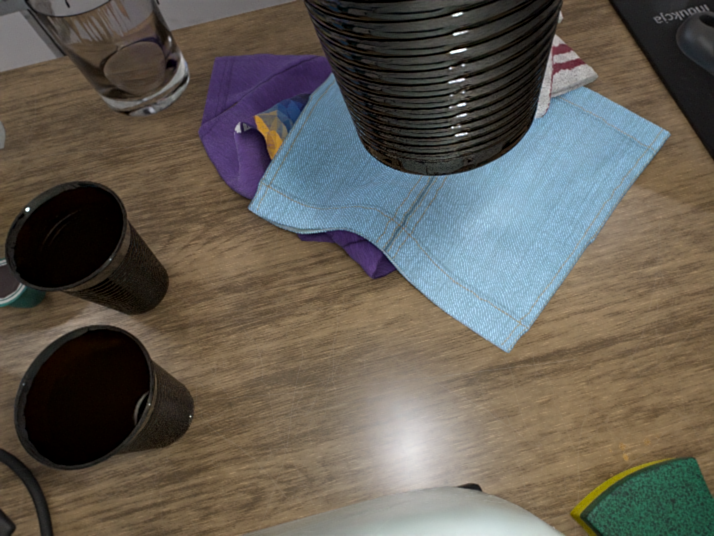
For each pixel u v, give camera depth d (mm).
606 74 399
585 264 337
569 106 385
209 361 330
